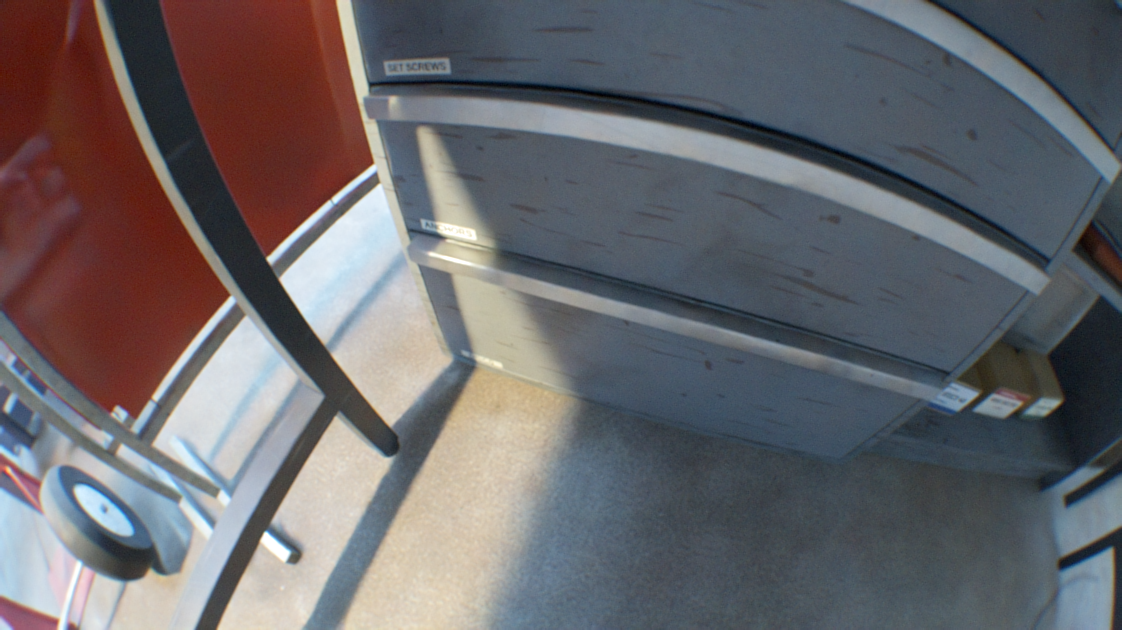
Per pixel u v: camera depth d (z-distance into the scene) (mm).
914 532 414
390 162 378
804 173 225
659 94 248
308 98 471
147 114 126
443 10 241
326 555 421
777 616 373
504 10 232
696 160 250
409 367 652
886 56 161
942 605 307
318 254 858
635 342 461
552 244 392
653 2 200
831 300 316
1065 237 145
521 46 251
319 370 355
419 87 300
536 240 395
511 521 486
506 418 595
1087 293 329
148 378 309
